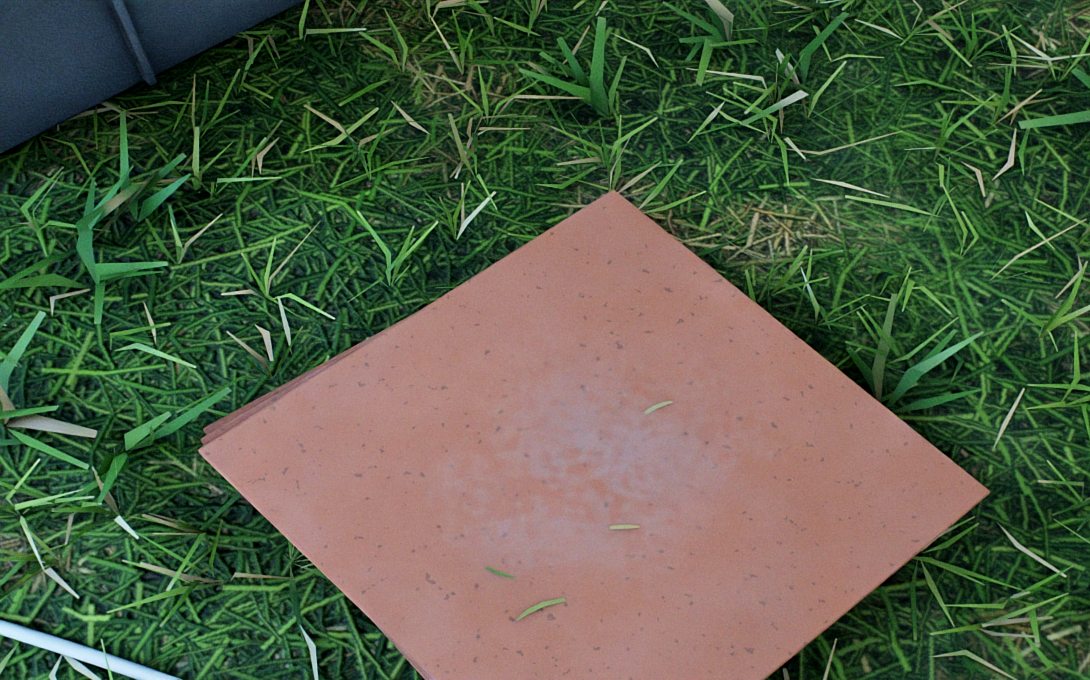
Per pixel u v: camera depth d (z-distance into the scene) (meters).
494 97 0.537
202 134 0.516
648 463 0.442
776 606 0.423
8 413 0.441
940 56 0.565
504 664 0.407
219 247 0.496
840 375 0.462
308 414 0.440
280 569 0.442
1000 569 0.461
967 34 0.556
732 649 0.415
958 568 0.460
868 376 0.489
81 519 0.444
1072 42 0.574
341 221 0.505
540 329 0.461
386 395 0.445
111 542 0.441
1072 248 0.525
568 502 0.433
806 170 0.532
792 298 0.505
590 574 0.423
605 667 0.409
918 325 0.503
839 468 0.446
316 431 0.438
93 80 0.500
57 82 0.486
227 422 0.455
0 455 0.452
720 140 0.535
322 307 0.487
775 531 0.434
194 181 0.481
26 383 0.465
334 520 0.424
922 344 0.483
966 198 0.532
